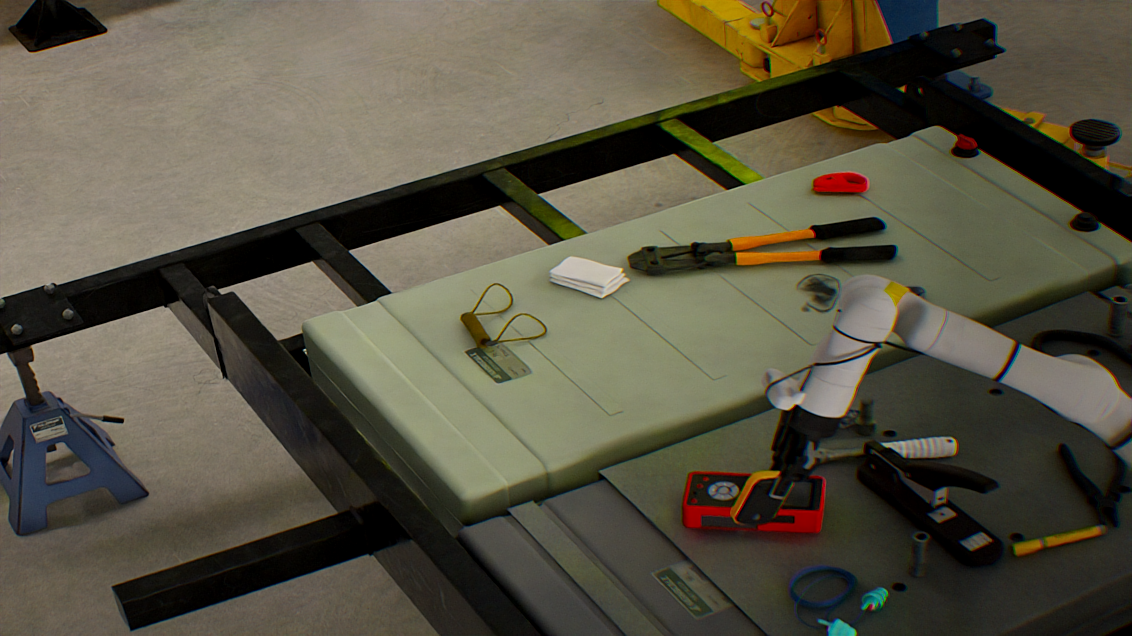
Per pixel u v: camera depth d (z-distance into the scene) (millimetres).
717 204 3465
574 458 2915
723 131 3975
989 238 3232
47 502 3821
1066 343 2929
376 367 3194
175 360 4275
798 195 3450
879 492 2693
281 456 3915
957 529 2581
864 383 2934
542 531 2776
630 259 3323
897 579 2545
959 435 2784
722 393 2985
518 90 5138
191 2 5979
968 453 2745
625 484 2825
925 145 3541
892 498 2665
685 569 2652
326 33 5630
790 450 2495
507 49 5364
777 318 3131
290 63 5489
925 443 2746
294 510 3759
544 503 2835
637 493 2802
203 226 4763
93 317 3720
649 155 3945
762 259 3262
